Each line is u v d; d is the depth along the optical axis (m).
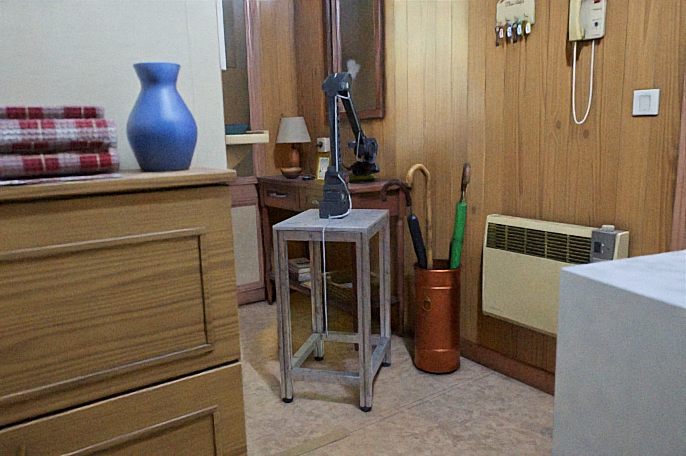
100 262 0.774
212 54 1.037
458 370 2.380
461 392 2.181
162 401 0.855
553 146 1.999
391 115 2.723
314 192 2.742
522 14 2.022
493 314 2.213
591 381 0.723
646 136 1.724
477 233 2.354
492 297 2.202
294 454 1.788
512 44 2.089
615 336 0.679
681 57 1.613
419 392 2.191
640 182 1.757
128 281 0.800
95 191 0.751
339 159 2.149
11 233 0.706
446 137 2.433
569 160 1.953
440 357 2.330
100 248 0.772
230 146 1.202
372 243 2.988
